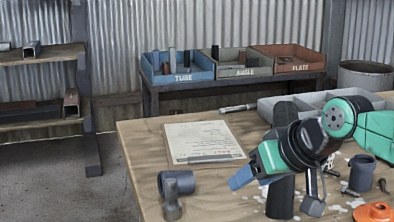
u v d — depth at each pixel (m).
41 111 2.355
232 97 3.277
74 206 2.096
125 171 2.470
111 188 2.277
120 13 2.778
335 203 0.634
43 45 2.488
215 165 0.758
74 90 2.523
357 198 0.645
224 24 3.043
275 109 0.608
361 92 1.105
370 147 0.336
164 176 0.639
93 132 2.794
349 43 3.191
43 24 2.657
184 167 0.752
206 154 0.802
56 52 2.262
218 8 2.980
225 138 0.875
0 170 2.461
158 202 0.646
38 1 2.600
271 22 3.142
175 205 0.595
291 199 0.586
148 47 2.937
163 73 2.490
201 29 2.992
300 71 2.685
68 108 2.450
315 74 2.716
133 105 3.051
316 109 0.953
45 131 2.918
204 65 2.655
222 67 2.720
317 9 3.231
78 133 2.988
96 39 2.805
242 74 2.566
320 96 1.084
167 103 3.121
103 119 3.021
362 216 0.576
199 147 0.833
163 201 0.649
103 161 2.596
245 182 0.472
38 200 2.143
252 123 0.967
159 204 0.641
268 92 3.350
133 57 2.914
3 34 2.589
